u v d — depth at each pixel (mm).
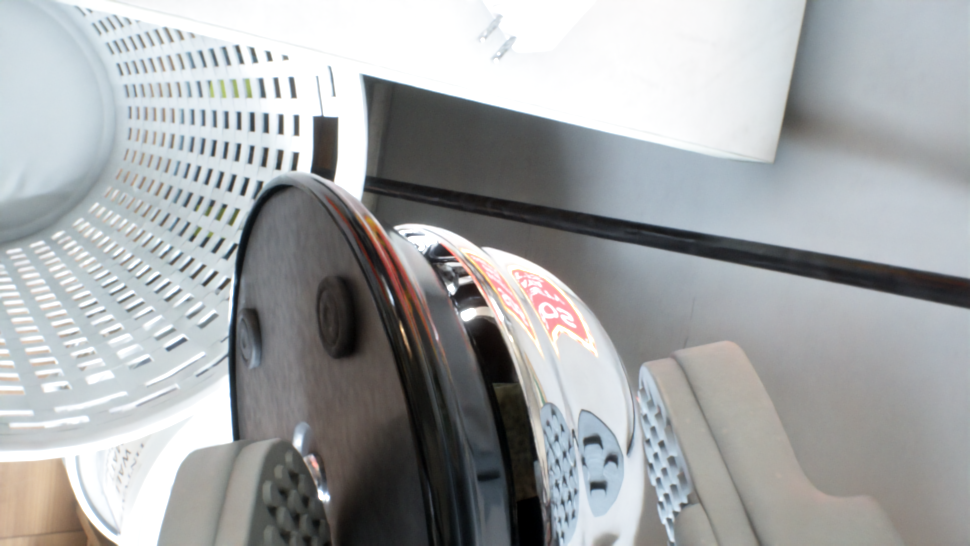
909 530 522
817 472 575
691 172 677
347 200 96
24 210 966
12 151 947
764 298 616
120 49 998
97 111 991
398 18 397
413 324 84
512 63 440
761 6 546
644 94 500
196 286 693
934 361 516
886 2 553
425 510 79
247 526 81
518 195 856
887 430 537
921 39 533
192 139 1049
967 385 500
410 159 1032
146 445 685
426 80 413
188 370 588
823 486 571
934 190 522
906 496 525
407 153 1039
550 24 418
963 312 504
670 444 81
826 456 570
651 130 509
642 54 493
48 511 1051
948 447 506
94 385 590
